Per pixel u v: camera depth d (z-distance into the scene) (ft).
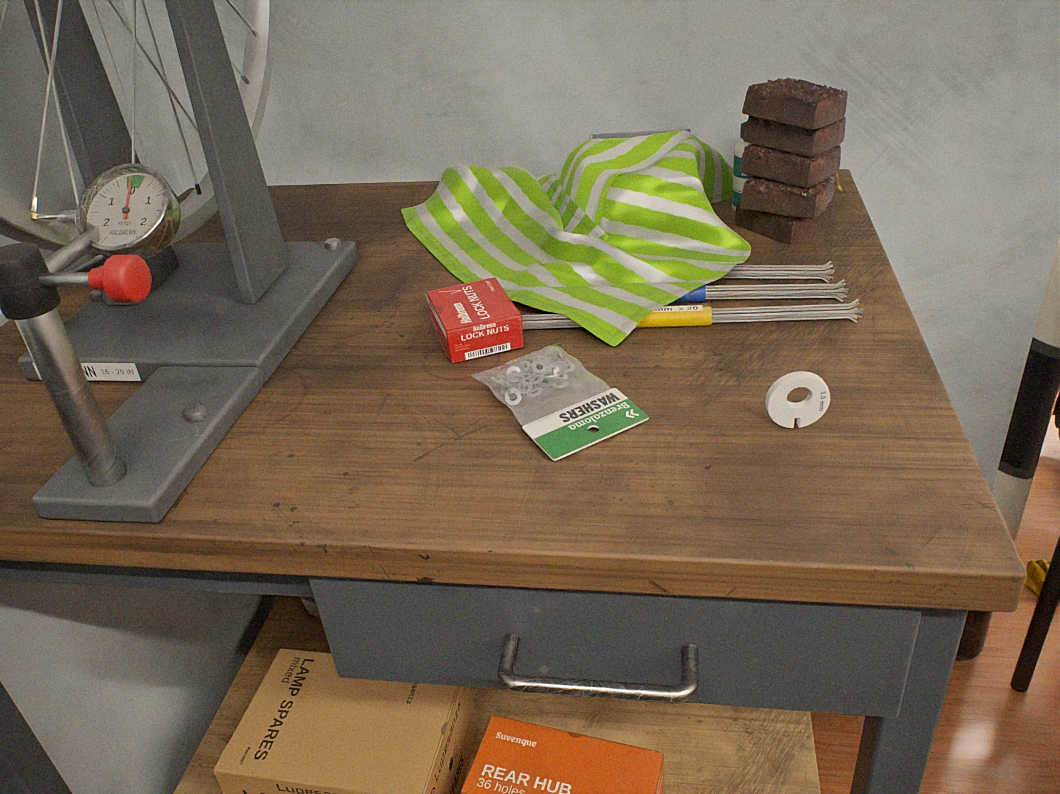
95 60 2.295
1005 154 3.099
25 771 2.527
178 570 1.909
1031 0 2.825
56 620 2.965
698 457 1.801
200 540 1.723
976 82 2.984
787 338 2.177
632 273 2.481
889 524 1.589
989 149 3.098
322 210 3.234
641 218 2.638
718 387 2.016
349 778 2.995
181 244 2.861
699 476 1.749
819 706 1.760
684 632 1.700
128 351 2.252
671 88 3.144
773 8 2.950
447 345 2.177
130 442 1.915
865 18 2.926
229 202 2.276
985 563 1.490
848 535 1.574
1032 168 3.112
